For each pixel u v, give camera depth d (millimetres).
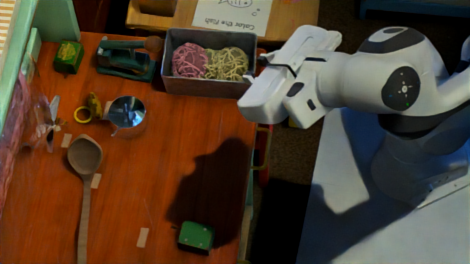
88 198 2275
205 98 2358
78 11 3191
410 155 2102
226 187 2235
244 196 2219
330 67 1637
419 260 2162
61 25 2442
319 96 1656
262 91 1735
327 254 2208
